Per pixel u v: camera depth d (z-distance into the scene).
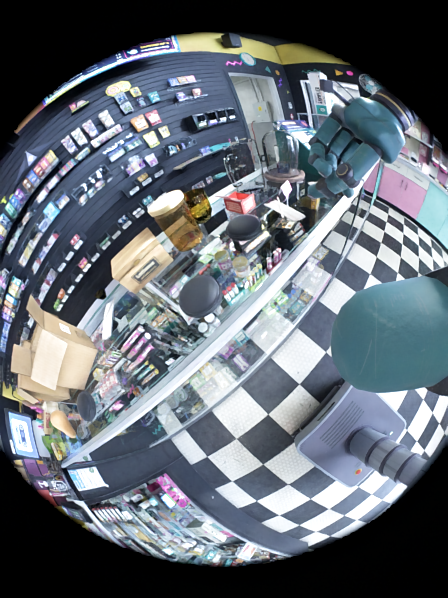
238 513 0.390
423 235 0.843
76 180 0.713
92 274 1.381
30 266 0.741
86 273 1.308
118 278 0.296
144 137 0.827
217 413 0.956
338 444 0.429
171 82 0.413
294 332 1.074
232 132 1.261
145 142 0.889
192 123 0.913
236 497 0.530
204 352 0.234
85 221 1.019
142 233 0.334
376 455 0.180
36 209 0.554
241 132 1.307
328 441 0.464
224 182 1.753
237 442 0.808
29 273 0.756
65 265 0.991
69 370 0.233
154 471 0.518
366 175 0.336
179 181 1.413
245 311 0.245
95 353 0.304
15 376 0.659
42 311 0.231
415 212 0.821
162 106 0.654
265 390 0.948
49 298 1.059
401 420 0.294
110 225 1.234
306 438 0.520
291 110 1.231
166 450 0.771
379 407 0.427
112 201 1.099
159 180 1.270
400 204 1.004
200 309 0.238
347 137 0.121
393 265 0.955
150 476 0.461
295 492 0.441
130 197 1.198
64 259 0.942
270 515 0.337
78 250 1.117
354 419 0.466
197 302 0.240
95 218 1.078
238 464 0.709
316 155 0.162
